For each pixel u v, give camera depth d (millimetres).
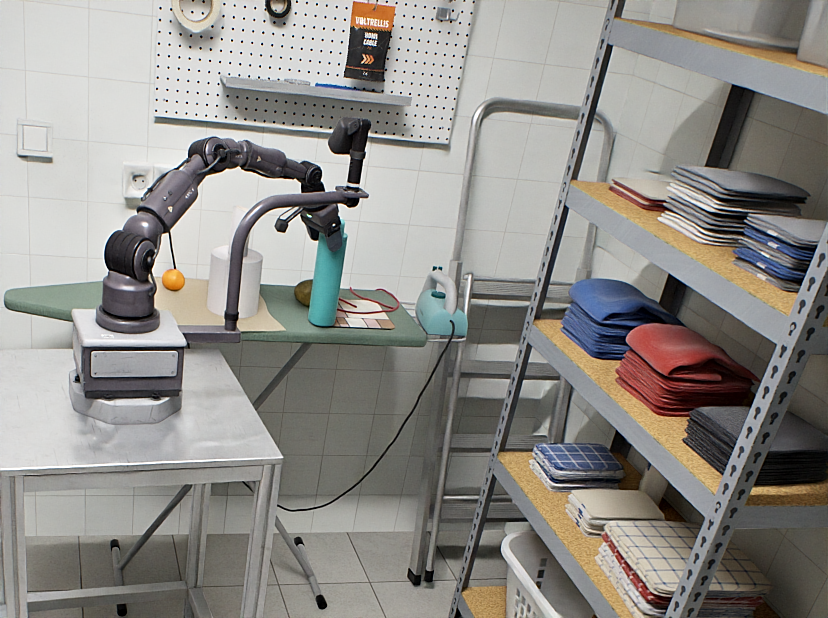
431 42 2513
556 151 2773
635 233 2009
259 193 2653
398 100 2480
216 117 2499
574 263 2982
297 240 2749
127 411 1990
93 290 2507
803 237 1683
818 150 2056
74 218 2582
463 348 2832
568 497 2505
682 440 1953
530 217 2867
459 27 2508
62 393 2087
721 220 1904
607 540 2221
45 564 2977
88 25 2342
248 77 2463
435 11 2474
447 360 2861
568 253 2958
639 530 2186
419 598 3088
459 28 2510
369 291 2791
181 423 2044
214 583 3010
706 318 2413
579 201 2218
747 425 1691
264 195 2659
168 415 2057
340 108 2554
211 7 2311
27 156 2473
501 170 2768
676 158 2519
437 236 2835
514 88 2649
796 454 1821
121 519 3129
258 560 2107
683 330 2120
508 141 2726
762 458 1703
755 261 1769
